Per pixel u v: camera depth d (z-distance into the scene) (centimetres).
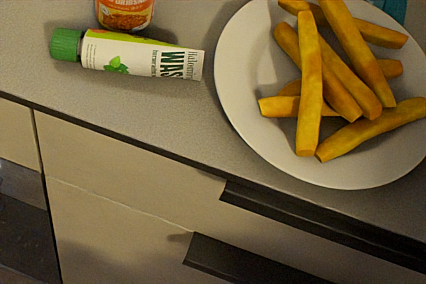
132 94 41.0
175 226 57.0
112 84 41.4
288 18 42.4
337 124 38.9
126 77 41.6
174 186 49.1
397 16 43.7
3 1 44.9
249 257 55.0
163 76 40.6
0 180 64.9
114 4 39.8
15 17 44.2
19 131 52.2
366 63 37.7
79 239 74.3
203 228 54.6
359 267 48.3
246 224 49.9
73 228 71.2
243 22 42.0
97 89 41.2
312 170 36.5
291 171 36.5
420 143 37.3
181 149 39.0
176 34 43.3
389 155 37.0
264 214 39.9
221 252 55.2
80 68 42.0
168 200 52.1
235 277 54.1
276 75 40.7
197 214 52.3
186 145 39.1
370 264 47.0
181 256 64.1
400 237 36.3
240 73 40.0
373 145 37.7
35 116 48.2
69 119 40.9
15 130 52.4
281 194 37.9
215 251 55.3
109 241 69.9
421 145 37.2
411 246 37.1
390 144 37.4
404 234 36.0
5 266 112.0
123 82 41.4
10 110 49.2
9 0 45.0
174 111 40.3
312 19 38.0
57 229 74.4
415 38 43.2
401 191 37.3
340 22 38.4
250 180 38.1
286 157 37.0
